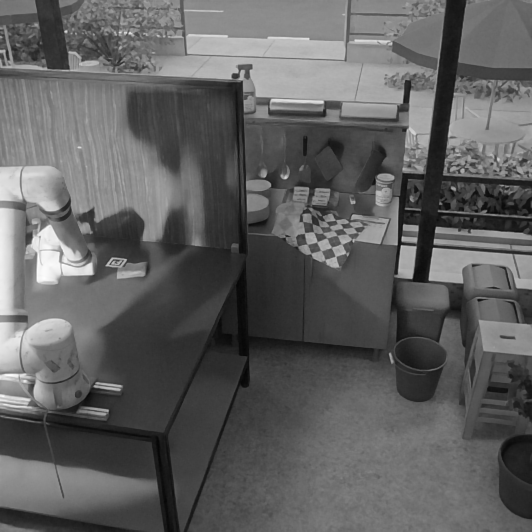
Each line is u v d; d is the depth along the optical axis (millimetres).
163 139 3206
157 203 3398
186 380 2577
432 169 3882
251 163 4100
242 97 3005
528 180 3994
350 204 3956
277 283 3819
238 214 3290
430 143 3804
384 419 3625
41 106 3247
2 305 2328
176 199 3363
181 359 2686
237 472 3318
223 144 3157
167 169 3286
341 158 3982
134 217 3469
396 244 3541
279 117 3676
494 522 3058
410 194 5399
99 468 3045
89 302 3038
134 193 3395
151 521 2798
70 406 2399
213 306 3004
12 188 2392
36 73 3119
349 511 3115
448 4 3414
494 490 3212
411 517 3084
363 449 3441
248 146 4046
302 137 3957
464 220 5539
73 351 2356
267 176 4126
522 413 2788
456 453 3414
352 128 3876
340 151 3961
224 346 4179
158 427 2364
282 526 3047
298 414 3662
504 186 5295
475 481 3260
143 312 2968
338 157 3982
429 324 3932
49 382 2349
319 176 4066
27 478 2998
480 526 3040
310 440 3497
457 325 4351
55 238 2899
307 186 4115
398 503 3151
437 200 3975
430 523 3055
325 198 3908
